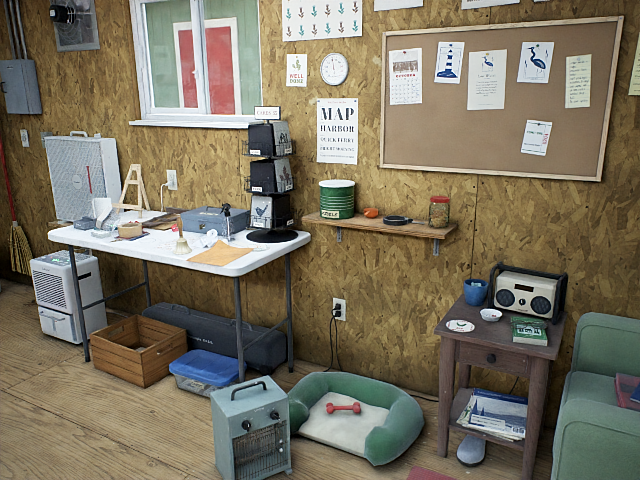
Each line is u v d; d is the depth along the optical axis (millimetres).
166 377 2668
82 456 2094
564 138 1917
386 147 2265
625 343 1829
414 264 2352
